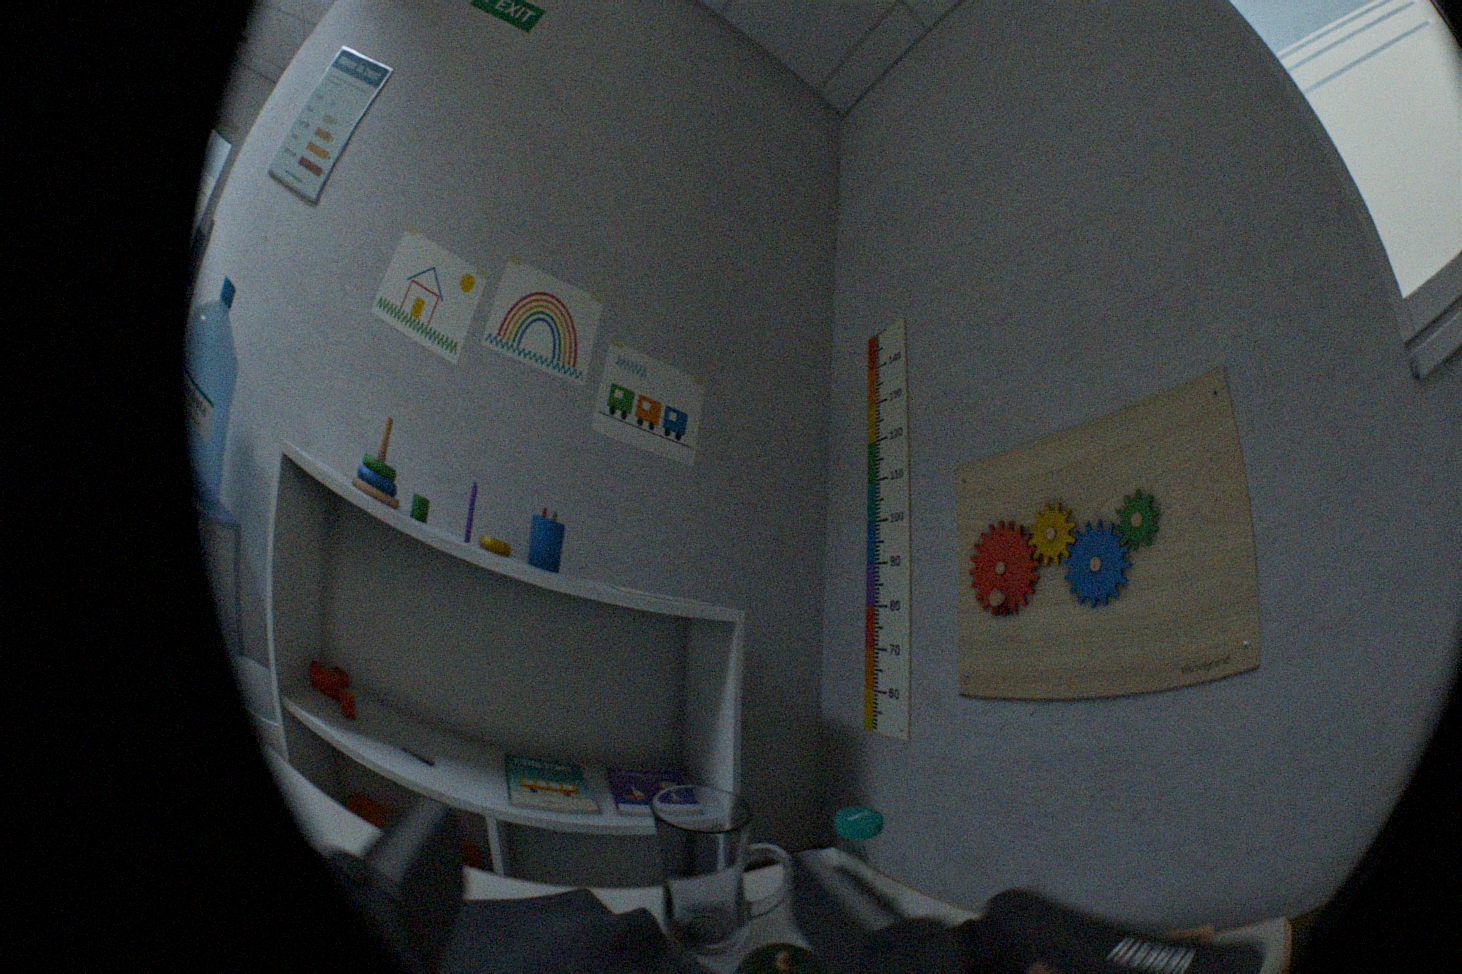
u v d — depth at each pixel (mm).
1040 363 899
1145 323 714
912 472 1115
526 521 722
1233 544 464
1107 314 790
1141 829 399
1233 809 278
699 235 1270
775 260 1477
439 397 623
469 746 418
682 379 1110
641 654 807
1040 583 741
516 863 377
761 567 1125
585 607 752
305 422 306
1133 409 685
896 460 1163
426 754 293
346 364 429
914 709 880
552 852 456
